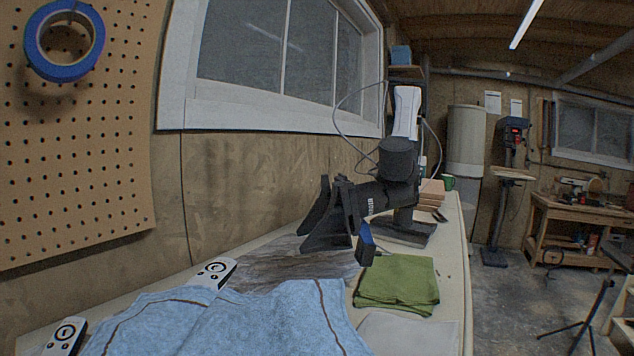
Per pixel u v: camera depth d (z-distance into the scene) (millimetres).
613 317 710
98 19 175
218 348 225
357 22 1290
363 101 1519
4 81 106
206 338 230
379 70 1468
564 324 1011
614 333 707
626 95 1328
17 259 136
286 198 764
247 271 477
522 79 2037
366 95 1508
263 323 253
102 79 237
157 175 381
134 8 243
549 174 2120
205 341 226
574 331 906
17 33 103
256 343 236
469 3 1530
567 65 1743
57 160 194
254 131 603
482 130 2167
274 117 646
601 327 815
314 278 472
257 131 613
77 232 228
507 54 2148
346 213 351
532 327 1110
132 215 320
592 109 1718
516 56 2093
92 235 251
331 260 553
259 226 664
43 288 175
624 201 1513
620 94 1379
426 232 671
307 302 277
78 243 228
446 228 768
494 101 2361
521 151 2284
